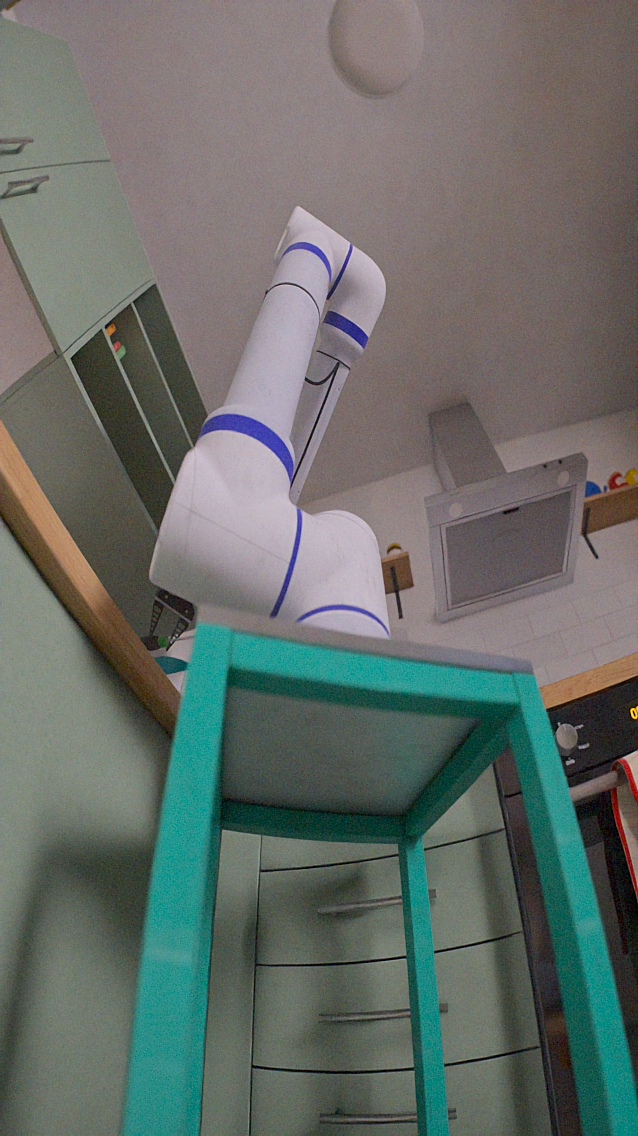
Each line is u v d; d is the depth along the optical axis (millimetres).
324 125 1313
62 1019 320
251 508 513
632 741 569
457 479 1692
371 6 1001
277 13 1051
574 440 1991
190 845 229
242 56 1140
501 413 2063
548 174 1362
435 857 626
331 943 592
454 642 1540
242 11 1038
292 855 705
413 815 560
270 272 1668
